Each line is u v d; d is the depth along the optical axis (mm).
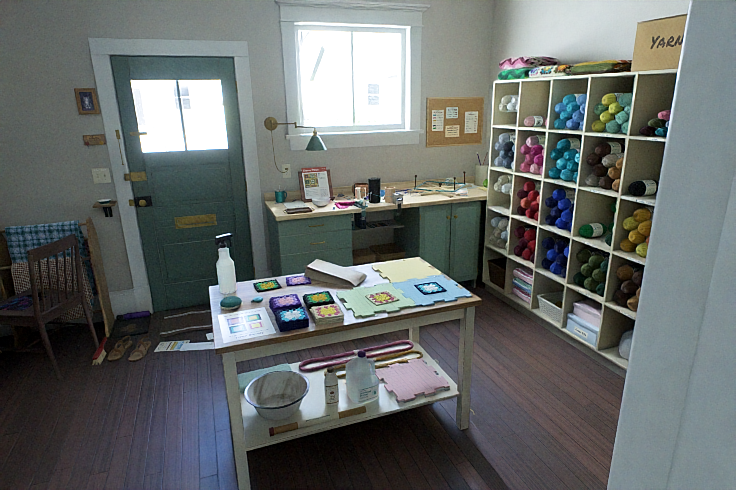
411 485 2146
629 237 2748
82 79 3325
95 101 3370
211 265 3997
